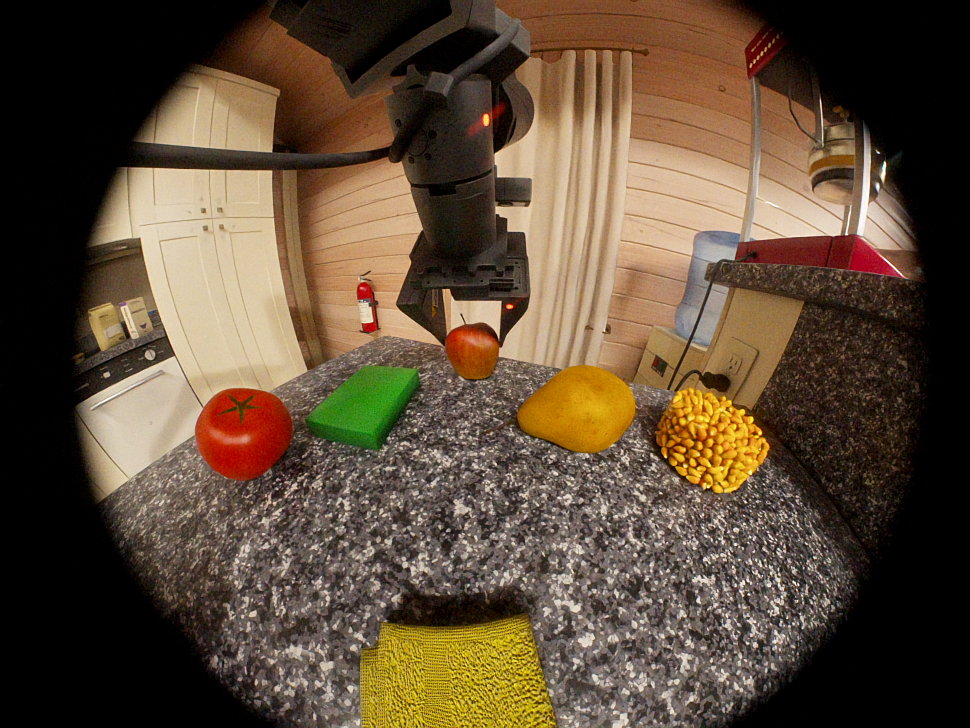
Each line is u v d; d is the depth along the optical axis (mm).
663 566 65
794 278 111
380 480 107
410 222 990
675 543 75
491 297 147
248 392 86
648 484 112
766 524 65
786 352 139
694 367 532
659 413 184
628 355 942
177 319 417
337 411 131
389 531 81
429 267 138
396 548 75
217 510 52
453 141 70
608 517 95
